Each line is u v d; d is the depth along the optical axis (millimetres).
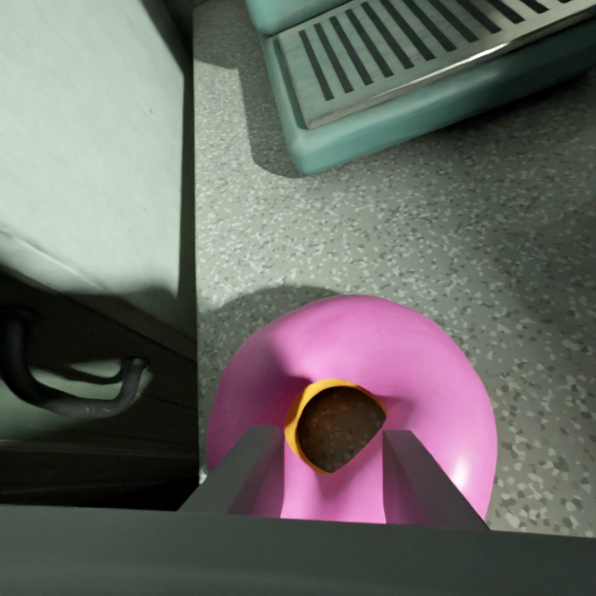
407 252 174
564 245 152
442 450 94
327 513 98
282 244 200
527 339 138
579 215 157
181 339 235
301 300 178
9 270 150
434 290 160
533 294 146
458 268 161
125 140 236
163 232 248
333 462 137
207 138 278
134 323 205
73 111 191
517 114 197
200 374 174
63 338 204
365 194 200
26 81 165
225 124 281
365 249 182
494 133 195
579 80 195
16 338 167
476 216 172
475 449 95
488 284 153
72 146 181
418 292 161
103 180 198
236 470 59
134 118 258
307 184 218
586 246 149
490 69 175
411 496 54
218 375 170
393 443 74
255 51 329
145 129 270
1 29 161
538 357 134
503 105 203
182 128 353
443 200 183
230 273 201
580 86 193
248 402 120
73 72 203
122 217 205
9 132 146
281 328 132
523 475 117
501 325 143
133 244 208
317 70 207
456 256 165
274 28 249
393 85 179
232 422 117
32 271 151
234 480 55
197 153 272
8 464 442
